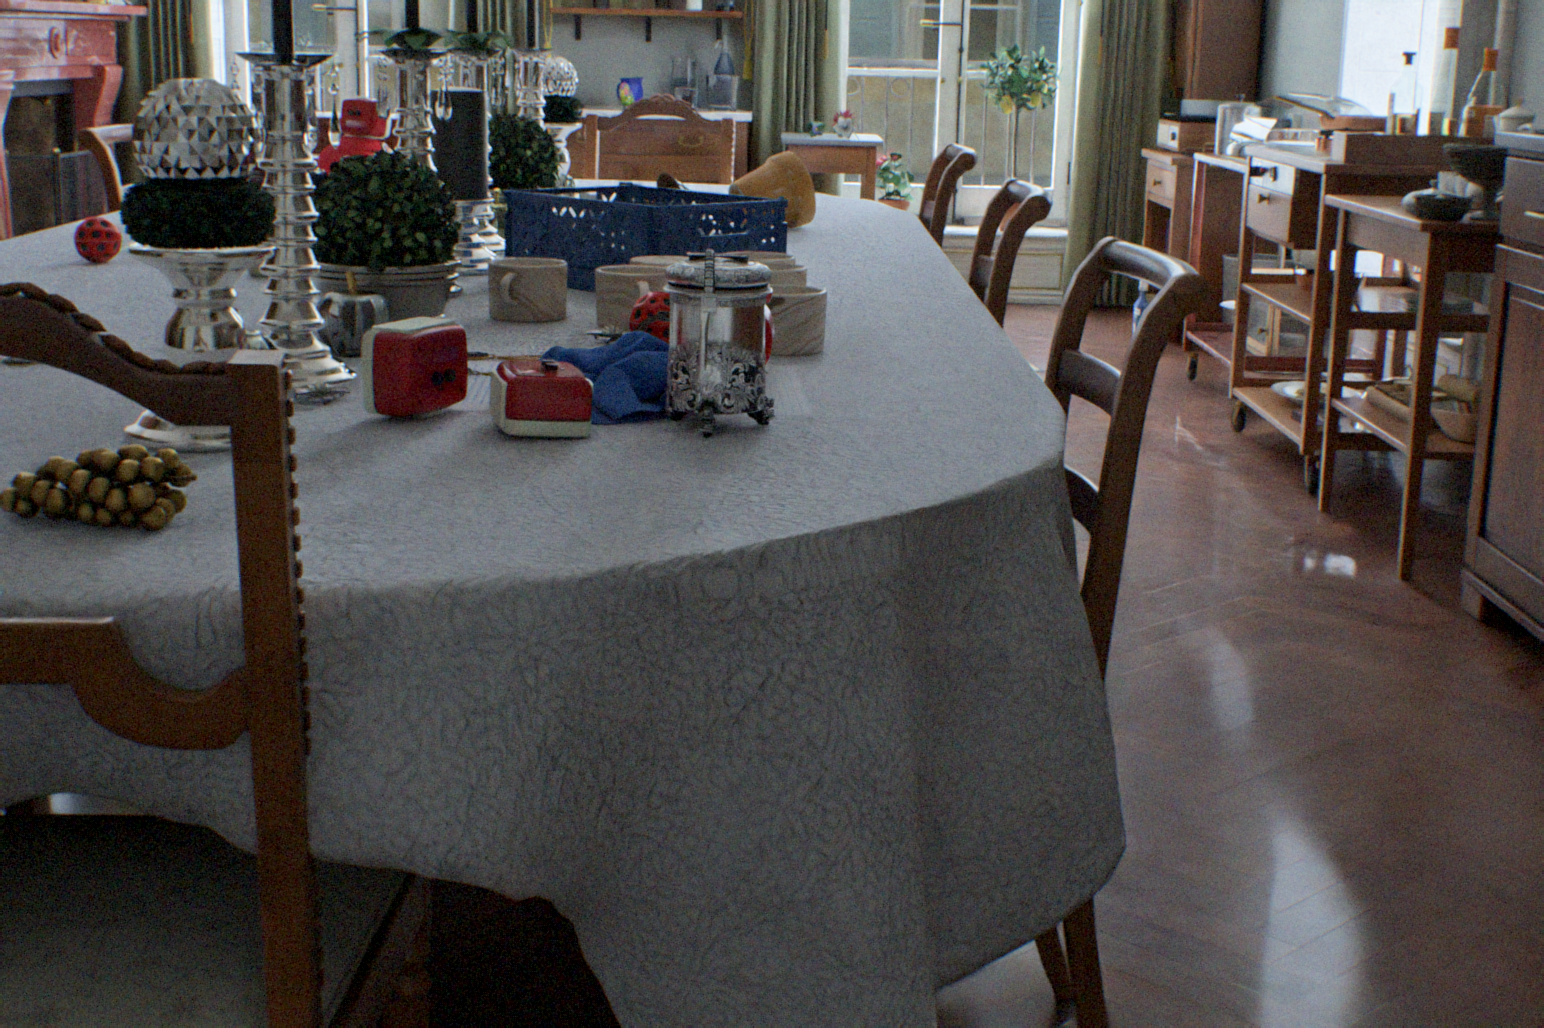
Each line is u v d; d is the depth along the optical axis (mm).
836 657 1467
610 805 1395
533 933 2497
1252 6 8107
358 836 1278
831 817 1482
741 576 1405
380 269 2308
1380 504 5018
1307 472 5098
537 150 3561
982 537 1625
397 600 1276
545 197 2842
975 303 2770
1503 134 3842
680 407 1805
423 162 2681
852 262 3258
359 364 2143
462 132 2937
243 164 1670
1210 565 4378
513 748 1302
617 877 1440
